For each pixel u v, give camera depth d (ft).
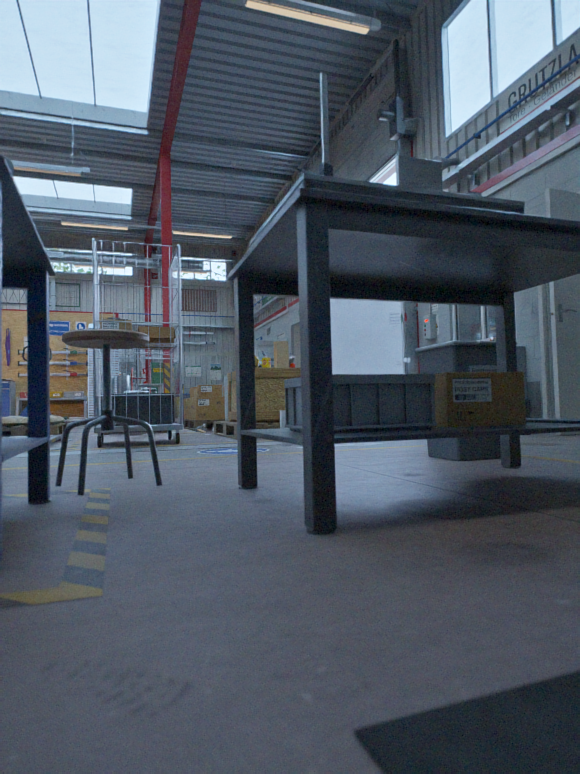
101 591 2.712
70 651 2.049
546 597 2.487
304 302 3.919
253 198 46.593
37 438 5.170
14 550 3.573
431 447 8.971
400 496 5.279
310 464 3.834
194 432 20.124
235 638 2.128
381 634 2.132
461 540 3.547
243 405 6.018
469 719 1.516
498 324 7.402
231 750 1.434
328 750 1.424
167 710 1.632
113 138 36.008
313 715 1.587
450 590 2.611
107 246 56.703
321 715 1.585
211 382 59.634
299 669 1.865
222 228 54.587
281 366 15.847
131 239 57.404
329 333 3.903
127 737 1.502
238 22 25.450
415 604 2.440
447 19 22.720
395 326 40.064
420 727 1.483
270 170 41.447
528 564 2.993
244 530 3.988
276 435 4.656
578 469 6.971
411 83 25.470
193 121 34.367
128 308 57.000
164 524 4.264
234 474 7.333
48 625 2.304
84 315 33.320
